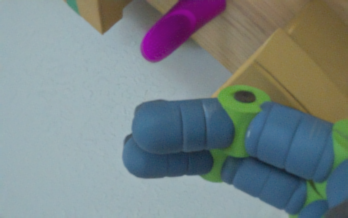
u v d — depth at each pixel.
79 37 0.230
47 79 0.221
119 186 0.215
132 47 0.234
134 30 0.237
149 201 0.216
